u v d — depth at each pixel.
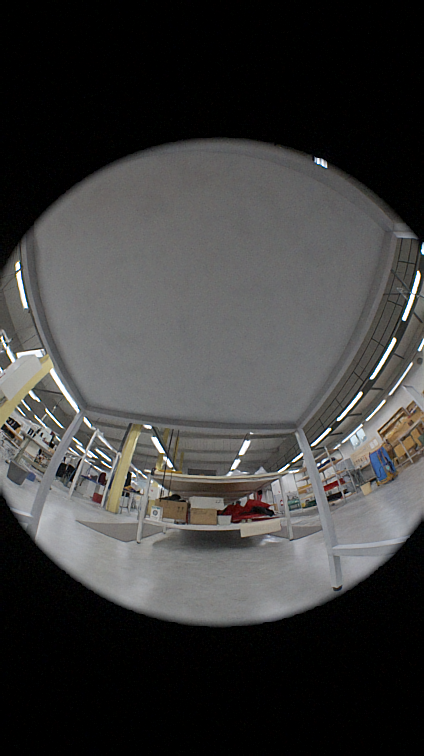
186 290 0.320
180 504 1.429
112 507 2.328
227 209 0.188
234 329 0.395
